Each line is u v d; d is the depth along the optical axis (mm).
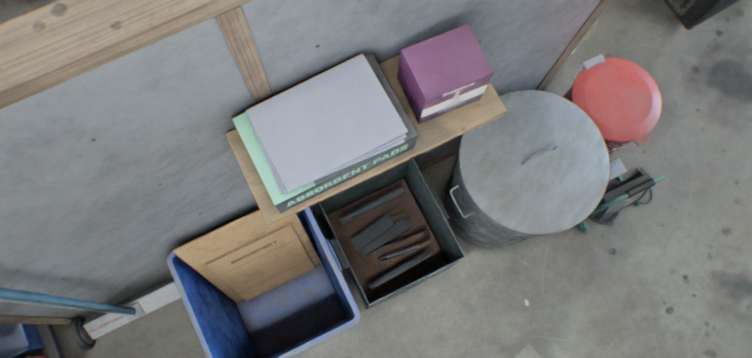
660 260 2218
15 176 897
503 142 1652
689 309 2179
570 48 1661
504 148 1647
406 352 2136
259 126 1014
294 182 993
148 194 1217
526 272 2204
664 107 2354
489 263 2210
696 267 2214
